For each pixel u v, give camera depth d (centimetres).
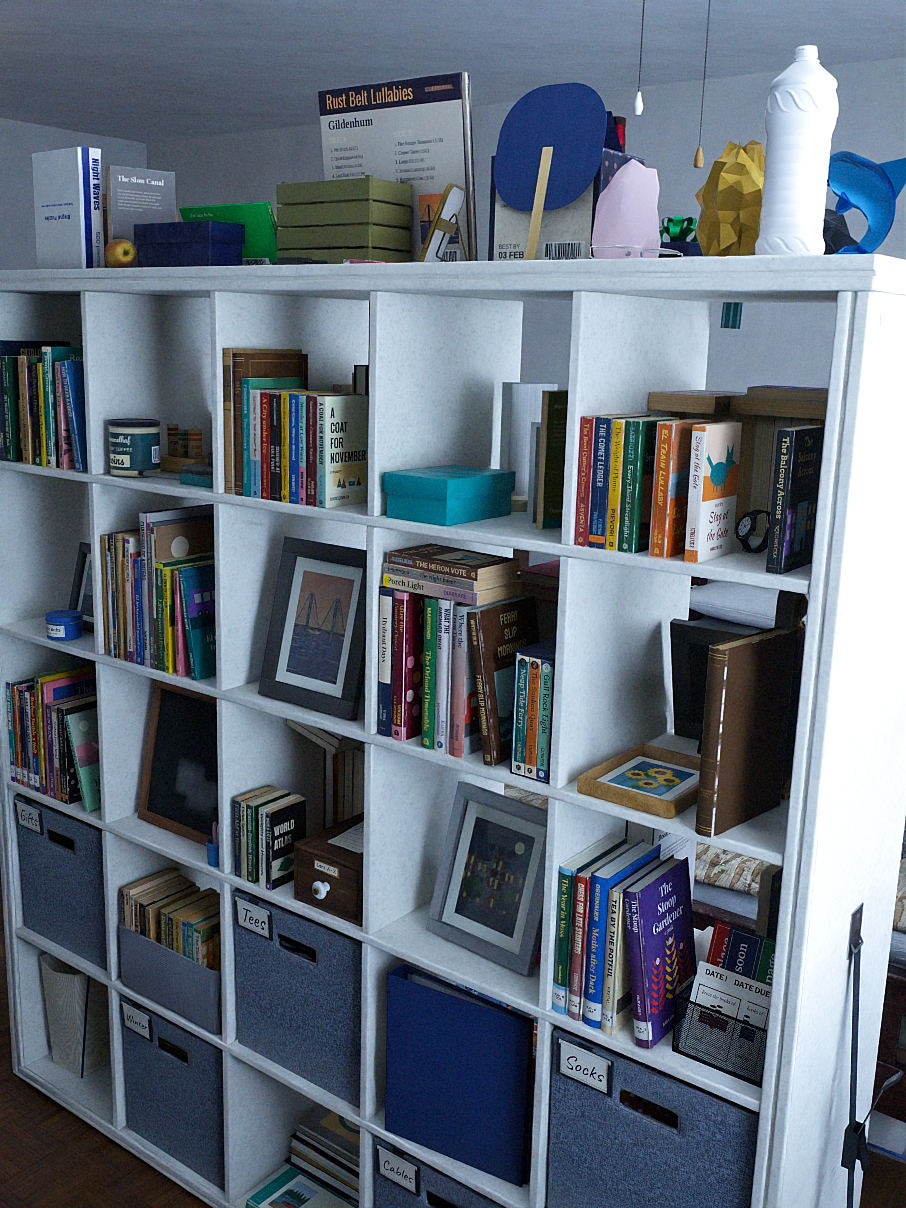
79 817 243.6
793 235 146.8
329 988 207.3
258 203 208.6
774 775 162.0
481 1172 193.0
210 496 203.6
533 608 184.8
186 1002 232.0
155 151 648.8
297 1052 215.8
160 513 219.2
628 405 167.6
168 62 451.2
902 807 175.2
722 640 180.7
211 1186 237.9
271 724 221.3
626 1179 173.9
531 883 187.7
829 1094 167.8
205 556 223.8
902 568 156.6
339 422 188.3
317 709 199.3
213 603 218.2
